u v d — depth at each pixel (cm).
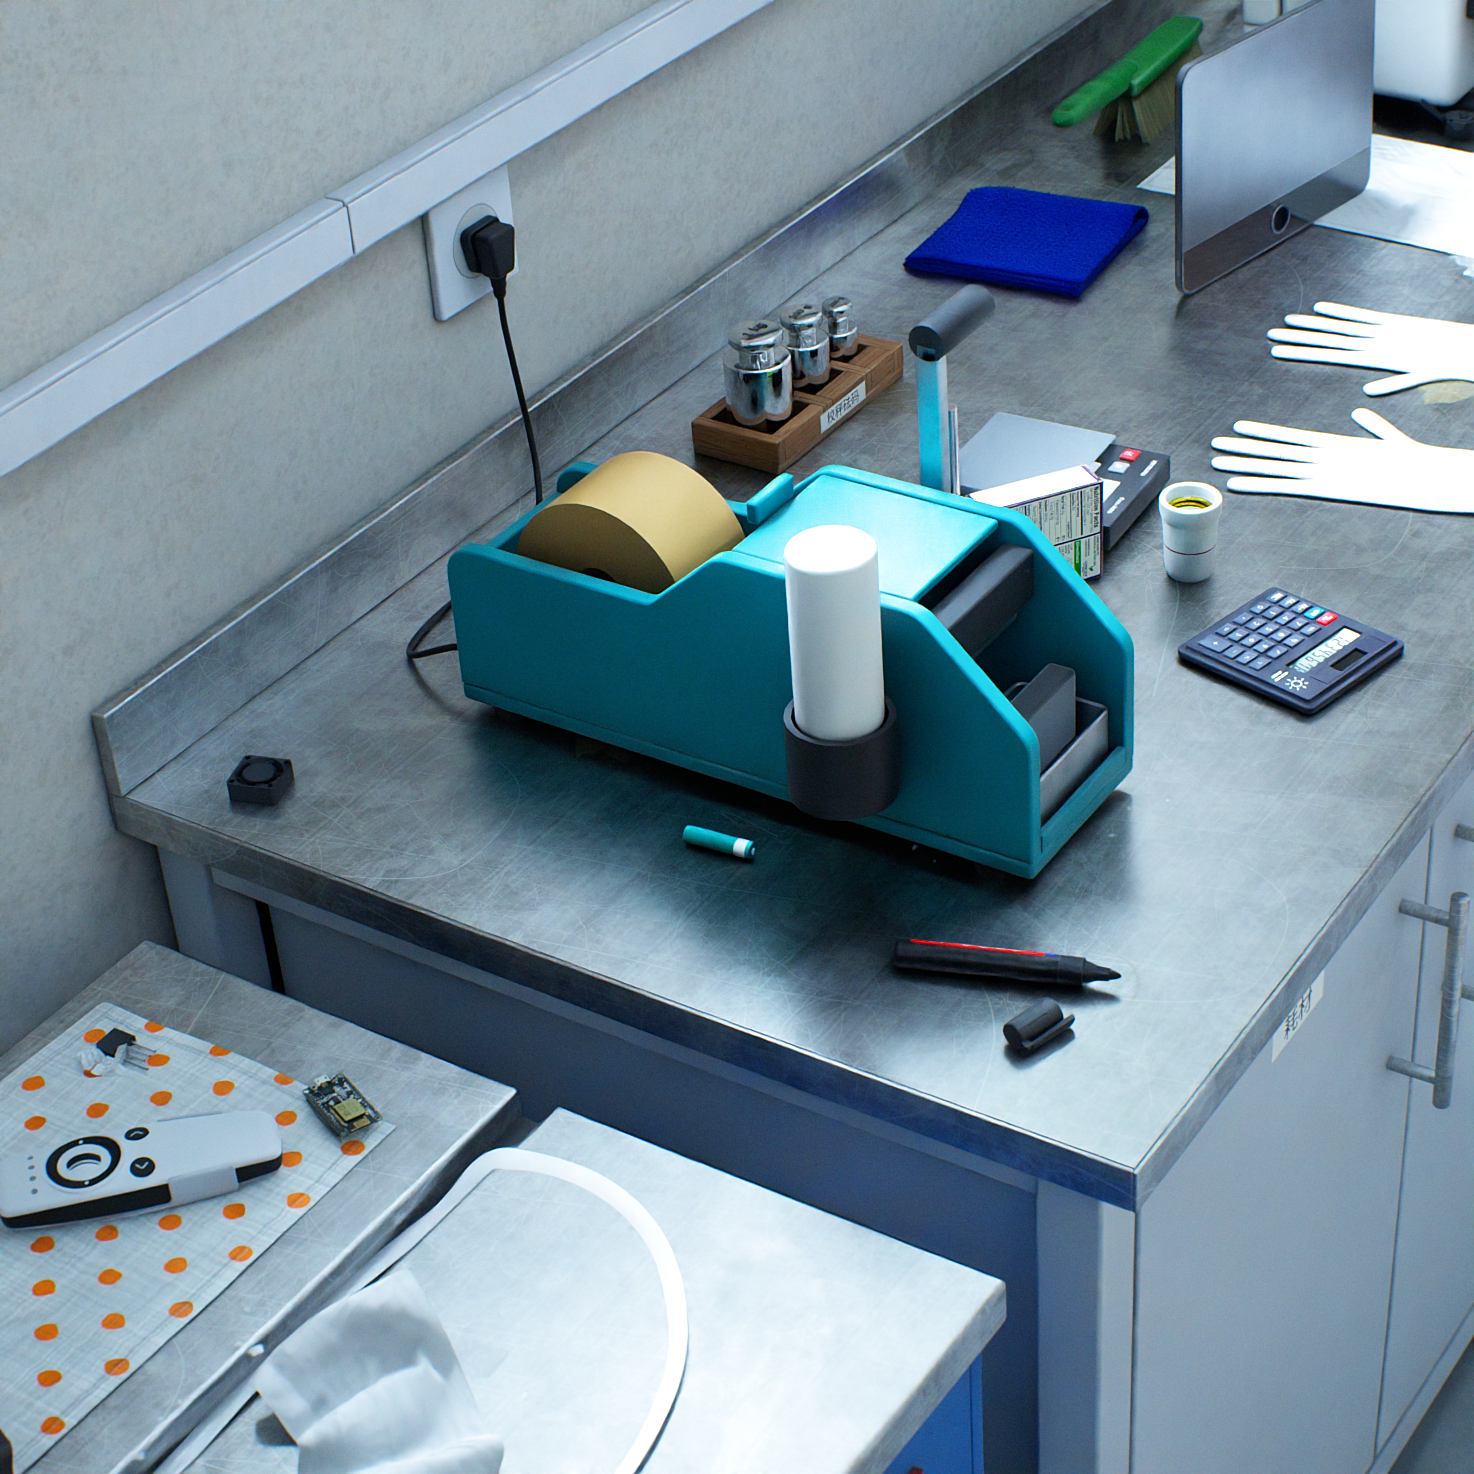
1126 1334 166.6
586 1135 163.3
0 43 162.1
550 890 175.0
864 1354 148.4
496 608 184.7
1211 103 225.2
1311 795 177.6
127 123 172.1
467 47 196.5
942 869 174.1
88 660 181.8
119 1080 168.9
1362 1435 216.9
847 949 168.7
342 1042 171.1
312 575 195.6
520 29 200.7
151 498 182.7
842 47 235.5
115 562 181.5
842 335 220.6
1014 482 195.7
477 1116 165.1
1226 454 211.6
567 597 180.7
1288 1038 176.2
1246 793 178.2
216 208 180.5
